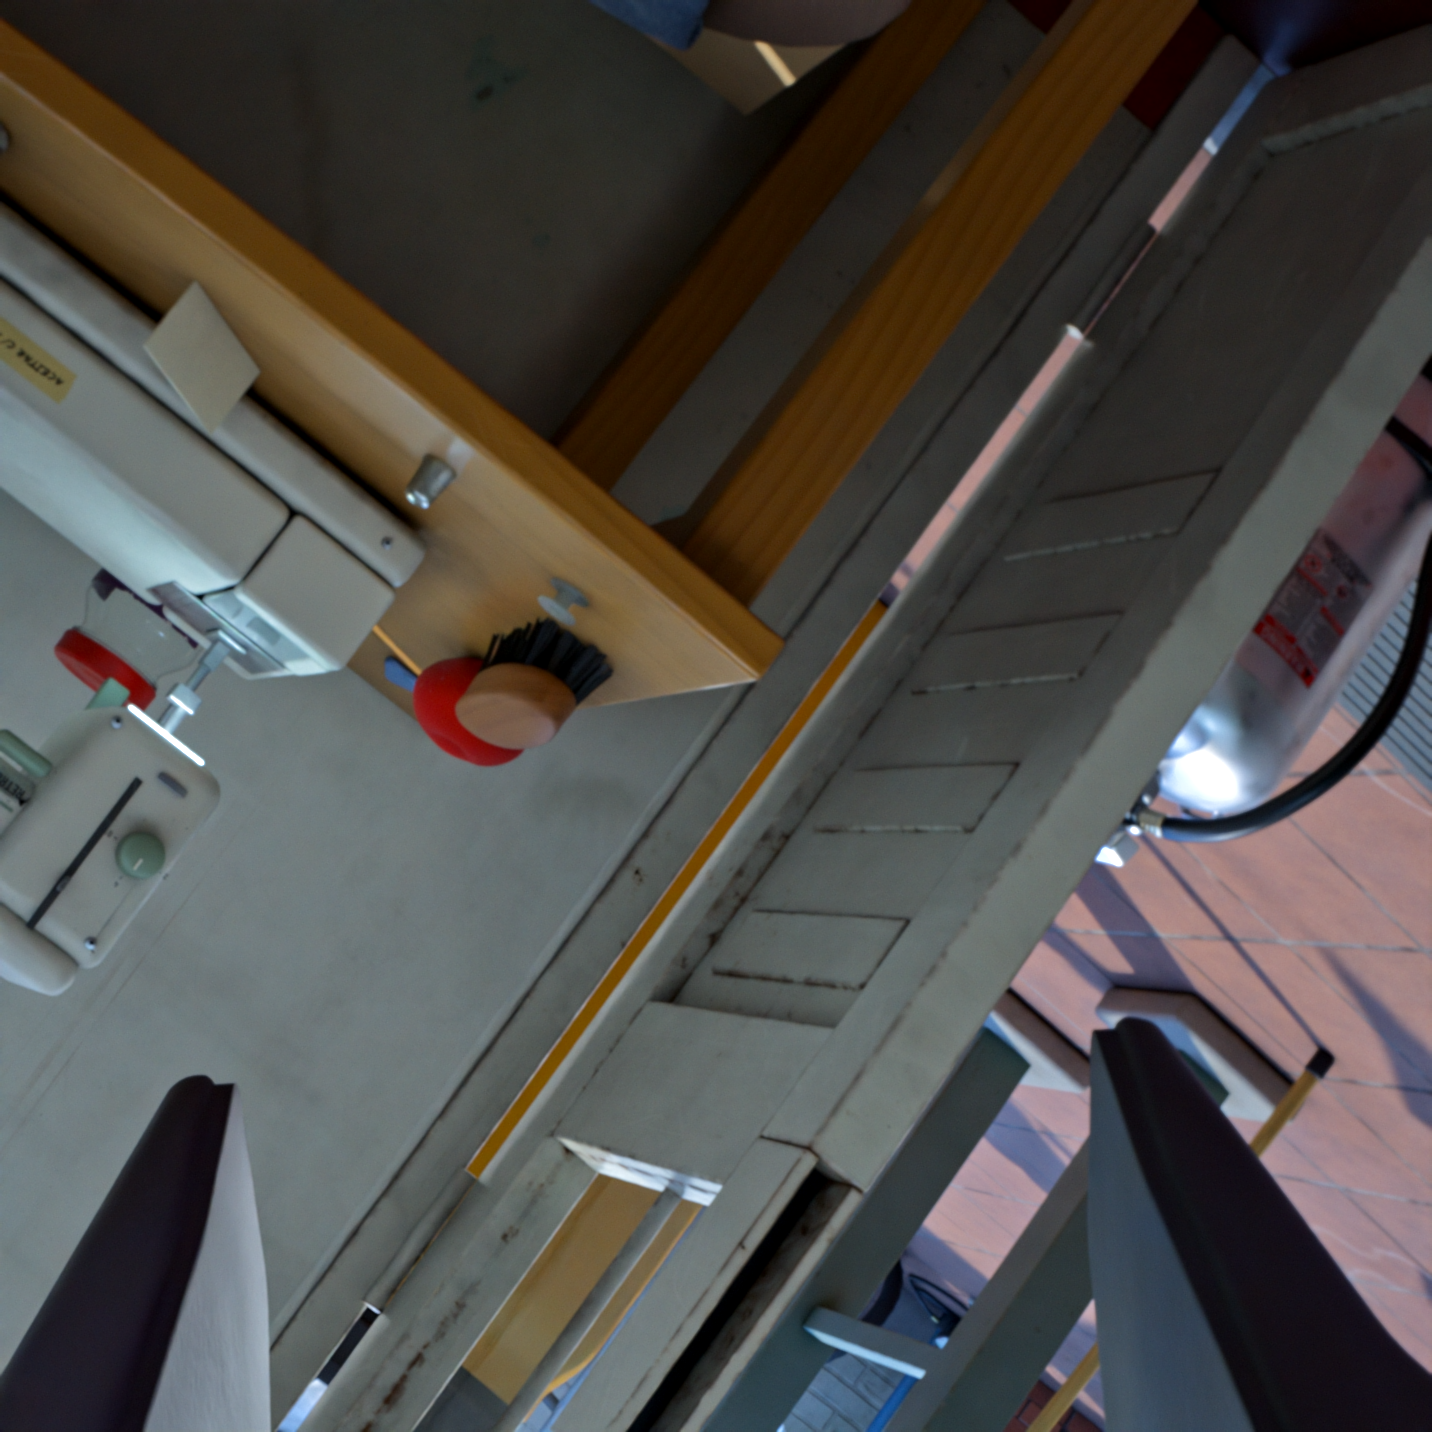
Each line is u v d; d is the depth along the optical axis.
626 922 1.814
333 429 1.331
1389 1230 4.182
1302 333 1.566
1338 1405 0.103
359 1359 1.782
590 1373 1.484
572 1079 1.775
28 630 1.706
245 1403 0.131
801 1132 1.450
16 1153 1.744
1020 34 1.805
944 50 1.727
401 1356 1.746
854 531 1.818
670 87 1.754
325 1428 1.757
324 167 1.710
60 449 1.325
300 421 1.352
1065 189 1.826
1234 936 3.537
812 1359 4.491
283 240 1.197
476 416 1.227
